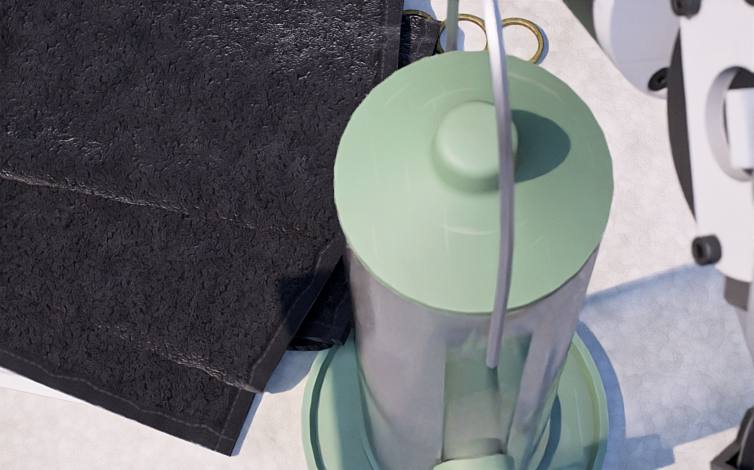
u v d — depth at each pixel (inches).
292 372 26.48
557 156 16.13
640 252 26.93
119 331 26.01
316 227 25.89
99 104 26.41
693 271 26.82
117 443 26.21
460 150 15.45
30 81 26.54
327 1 27.57
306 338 26.12
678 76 13.07
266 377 25.82
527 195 15.90
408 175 16.01
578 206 16.17
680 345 26.48
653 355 26.45
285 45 26.86
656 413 26.18
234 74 26.50
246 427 26.24
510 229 13.91
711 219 12.65
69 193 26.32
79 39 26.73
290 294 25.80
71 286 25.95
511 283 16.04
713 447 26.01
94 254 26.03
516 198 15.85
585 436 25.86
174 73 26.52
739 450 13.96
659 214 27.11
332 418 26.01
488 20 12.85
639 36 13.63
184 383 26.26
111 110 26.37
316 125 26.28
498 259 14.50
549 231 16.03
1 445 26.23
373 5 27.50
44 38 26.75
